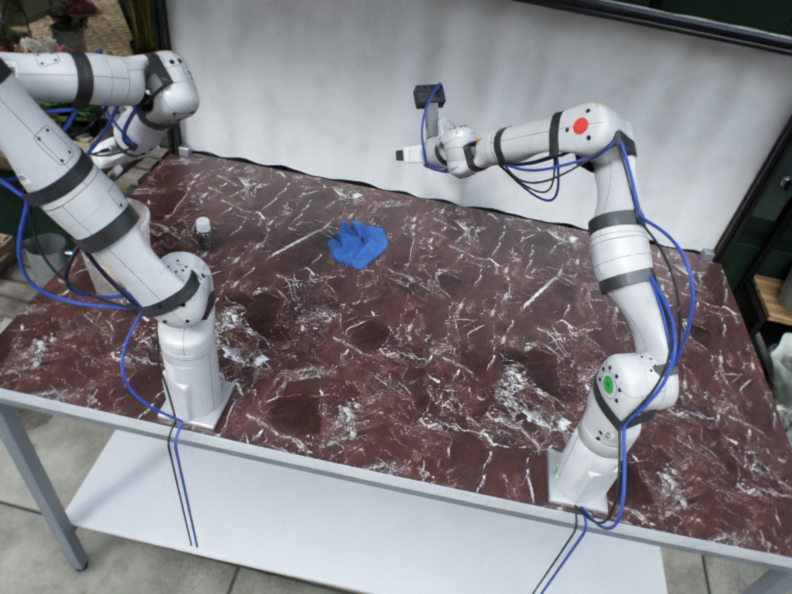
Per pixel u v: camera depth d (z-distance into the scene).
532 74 1.537
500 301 1.500
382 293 1.465
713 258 1.745
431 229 1.691
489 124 1.632
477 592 1.581
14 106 0.712
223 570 1.758
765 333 2.161
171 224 1.558
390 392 1.242
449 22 1.480
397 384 1.260
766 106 1.496
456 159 1.235
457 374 1.302
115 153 1.021
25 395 1.126
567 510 1.091
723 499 1.150
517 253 1.660
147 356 1.228
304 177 1.807
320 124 1.715
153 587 1.696
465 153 1.218
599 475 1.033
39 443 1.978
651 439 1.238
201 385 1.070
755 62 1.429
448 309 1.453
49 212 0.792
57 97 0.808
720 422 1.296
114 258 0.848
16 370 1.159
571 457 1.057
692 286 0.823
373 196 1.778
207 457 1.772
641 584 1.652
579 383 1.329
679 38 1.426
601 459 1.007
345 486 1.761
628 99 1.533
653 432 1.252
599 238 0.970
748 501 1.154
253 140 1.789
